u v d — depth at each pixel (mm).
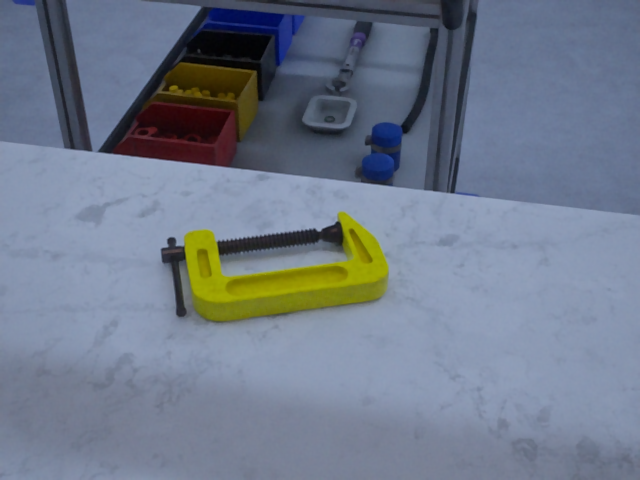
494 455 550
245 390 590
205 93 1522
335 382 596
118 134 1471
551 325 638
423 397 586
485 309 651
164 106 1426
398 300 658
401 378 599
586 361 611
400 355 615
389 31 1795
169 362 610
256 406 580
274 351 618
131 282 672
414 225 727
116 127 1479
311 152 1457
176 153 1355
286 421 570
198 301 635
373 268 656
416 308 651
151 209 743
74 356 614
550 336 630
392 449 554
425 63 1663
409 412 576
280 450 553
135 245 706
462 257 696
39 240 711
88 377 599
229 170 787
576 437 561
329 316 645
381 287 654
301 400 584
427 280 675
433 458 549
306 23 1822
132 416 573
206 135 1444
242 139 1485
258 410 577
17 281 673
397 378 599
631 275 680
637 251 702
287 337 628
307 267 656
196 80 1541
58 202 750
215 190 763
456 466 544
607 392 590
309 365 608
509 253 700
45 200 752
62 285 670
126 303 655
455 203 750
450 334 631
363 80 1641
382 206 747
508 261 692
